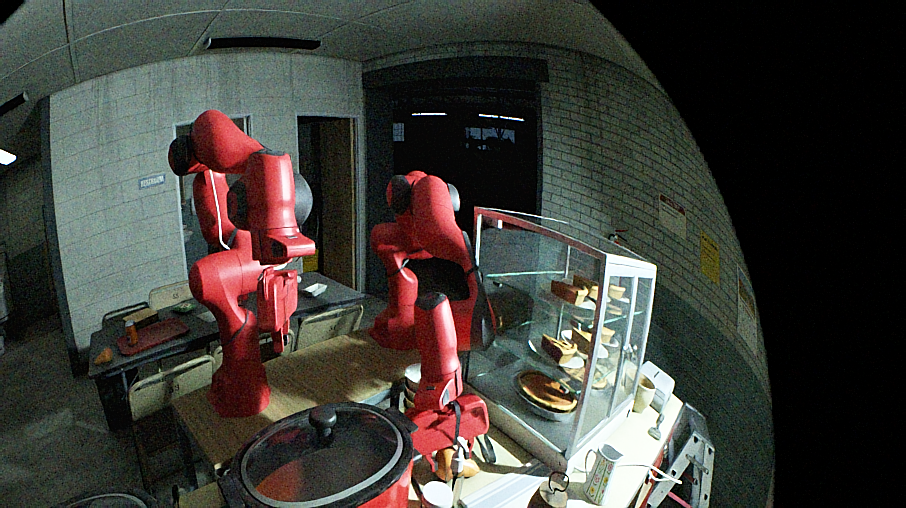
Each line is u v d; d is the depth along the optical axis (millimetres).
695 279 1406
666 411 1153
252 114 3588
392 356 1420
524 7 1237
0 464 2764
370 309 4755
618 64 1107
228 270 961
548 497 567
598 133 1750
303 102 3755
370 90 3896
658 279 1764
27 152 4202
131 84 2811
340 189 4889
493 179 11277
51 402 3512
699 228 1176
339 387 1259
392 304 1415
